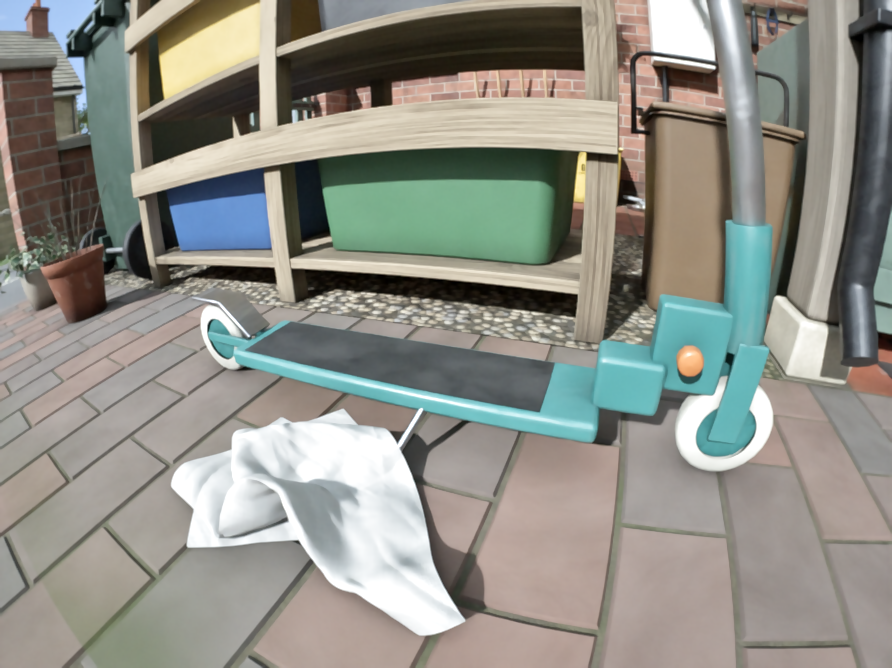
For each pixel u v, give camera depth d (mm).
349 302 754
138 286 997
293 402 454
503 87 2376
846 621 145
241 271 1024
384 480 334
